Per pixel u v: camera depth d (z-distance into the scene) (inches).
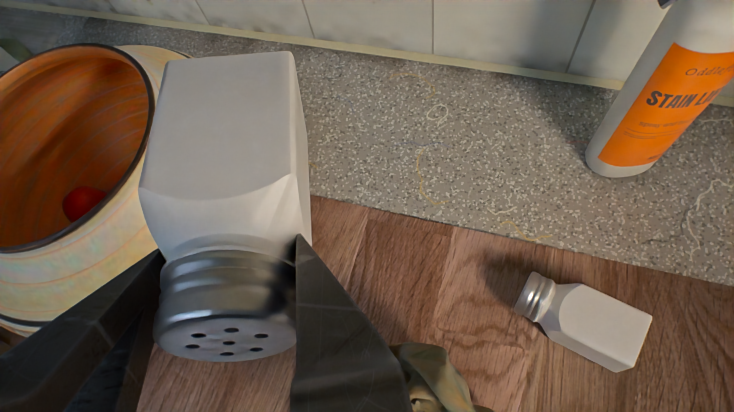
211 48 23.56
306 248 5.09
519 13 17.73
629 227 17.19
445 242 17.77
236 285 4.58
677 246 16.68
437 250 17.68
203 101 5.76
